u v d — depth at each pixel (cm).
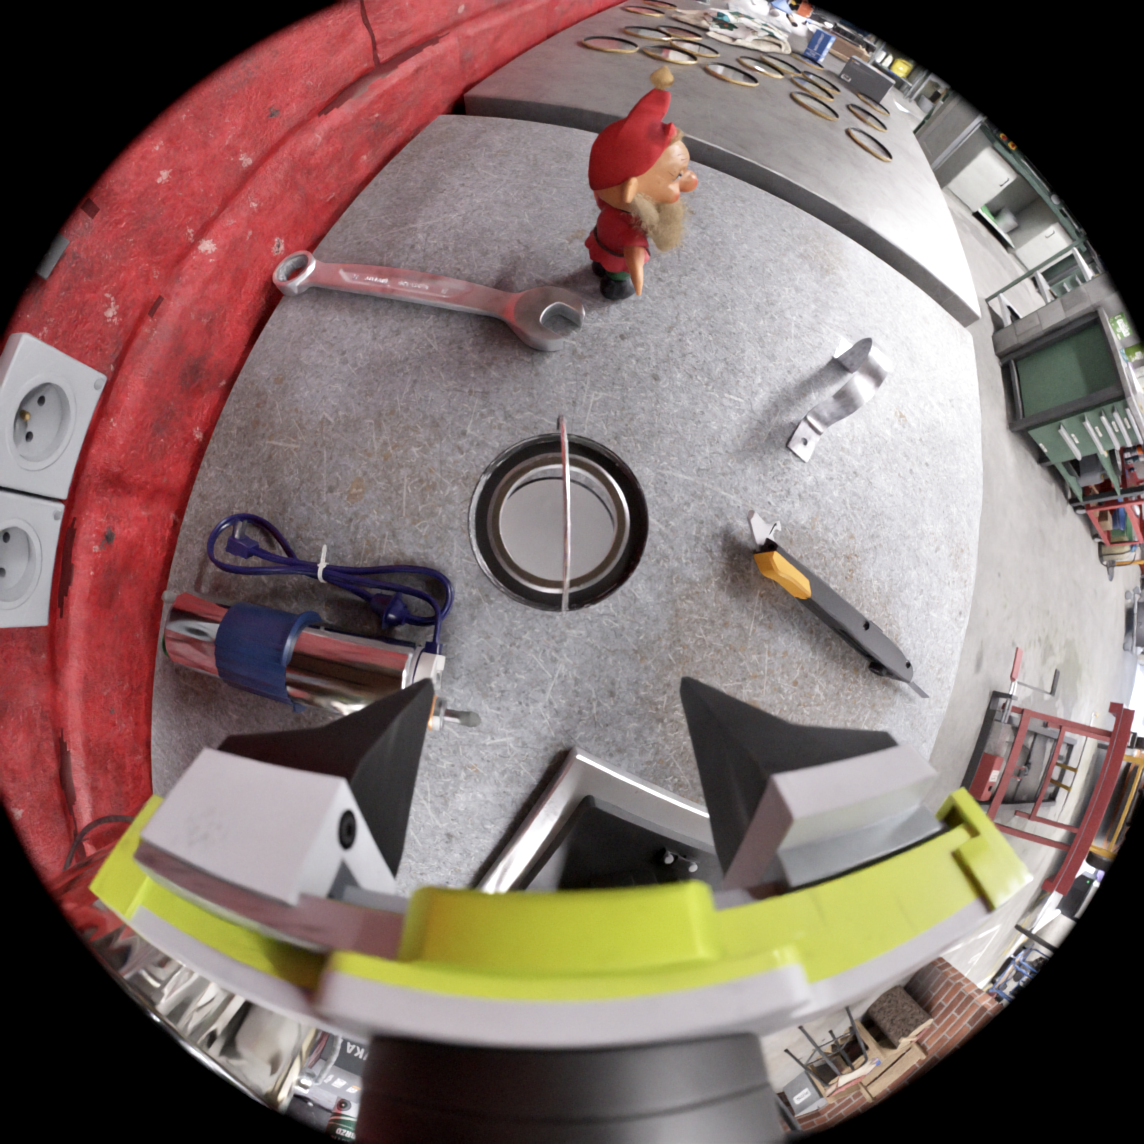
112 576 18.9
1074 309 71.1
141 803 22.0
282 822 5.3
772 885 5.9
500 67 29.6
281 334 24.7
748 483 26.8
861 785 6.2
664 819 23.6
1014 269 152.6
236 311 22.6
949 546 28.2
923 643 27.6
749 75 30.0
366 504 24.9
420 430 25.3
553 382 26.1
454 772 24.6
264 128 13.0
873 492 27.6
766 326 27.5
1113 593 148.6
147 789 23.3
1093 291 53.7
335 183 23.9
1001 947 131.6
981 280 142.8
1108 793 45.1
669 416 26.6
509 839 24.7
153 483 21.2
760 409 27.1
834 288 28.3
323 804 5.9
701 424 26.7
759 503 26.8
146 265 12.6
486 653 25.1
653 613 26.0
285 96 12.0
